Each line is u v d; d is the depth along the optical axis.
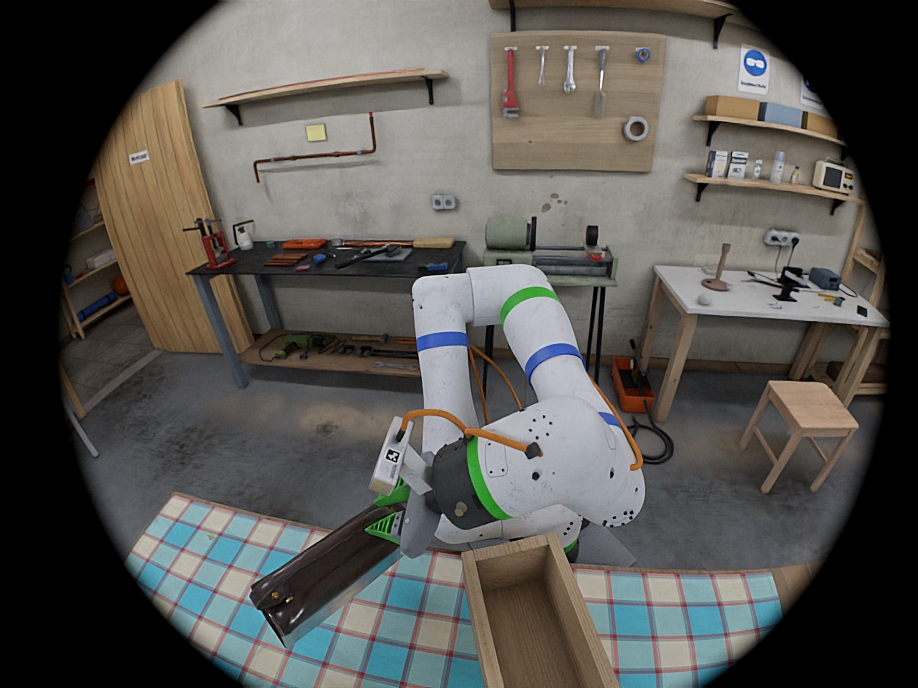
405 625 0.538
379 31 1.774
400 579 0.605
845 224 1.841
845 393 1.798
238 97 1.841
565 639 0.492
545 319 0.623
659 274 2.080
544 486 0.343
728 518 1.515
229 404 2.312
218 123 2.128
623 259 2.207
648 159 1.871
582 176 2.008
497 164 2.010
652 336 2.336
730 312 1.645
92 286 3.431
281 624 0.369
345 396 2.371
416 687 0.460
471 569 0.499
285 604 0.386
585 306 2.402
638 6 1.500
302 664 0.478
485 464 0.368
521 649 0.490
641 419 2.105
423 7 1.690
